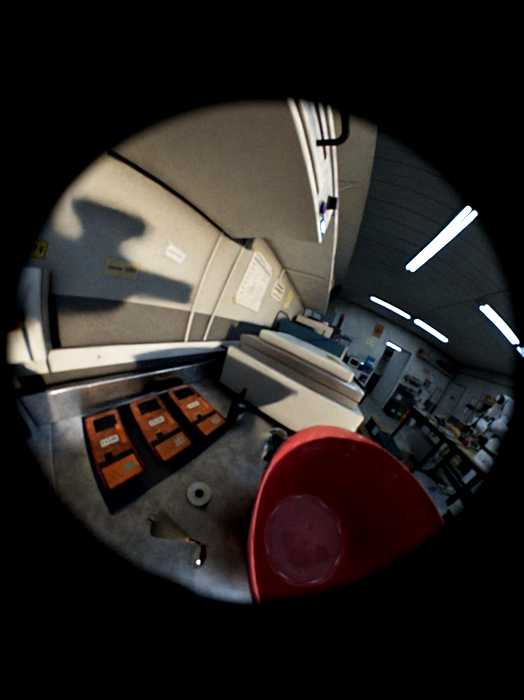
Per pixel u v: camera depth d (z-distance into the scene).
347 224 0.568
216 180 0.087
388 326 2.874
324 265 0.393
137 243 0.121
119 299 0.142
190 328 0.317
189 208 0.149
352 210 0.440
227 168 0.068
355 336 3.366
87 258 0.068
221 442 0.227
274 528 0.092
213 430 0.225
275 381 0.329
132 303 0.166
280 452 0.115
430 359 2.138
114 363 0.163
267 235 0.211
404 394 2.696
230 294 0.386
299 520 0.107
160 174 0.061
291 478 0.161
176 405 0.240
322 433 0.176
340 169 0.227
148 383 0.231
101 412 0.129
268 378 0.337
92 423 0.095
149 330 0.219
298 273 0.553
